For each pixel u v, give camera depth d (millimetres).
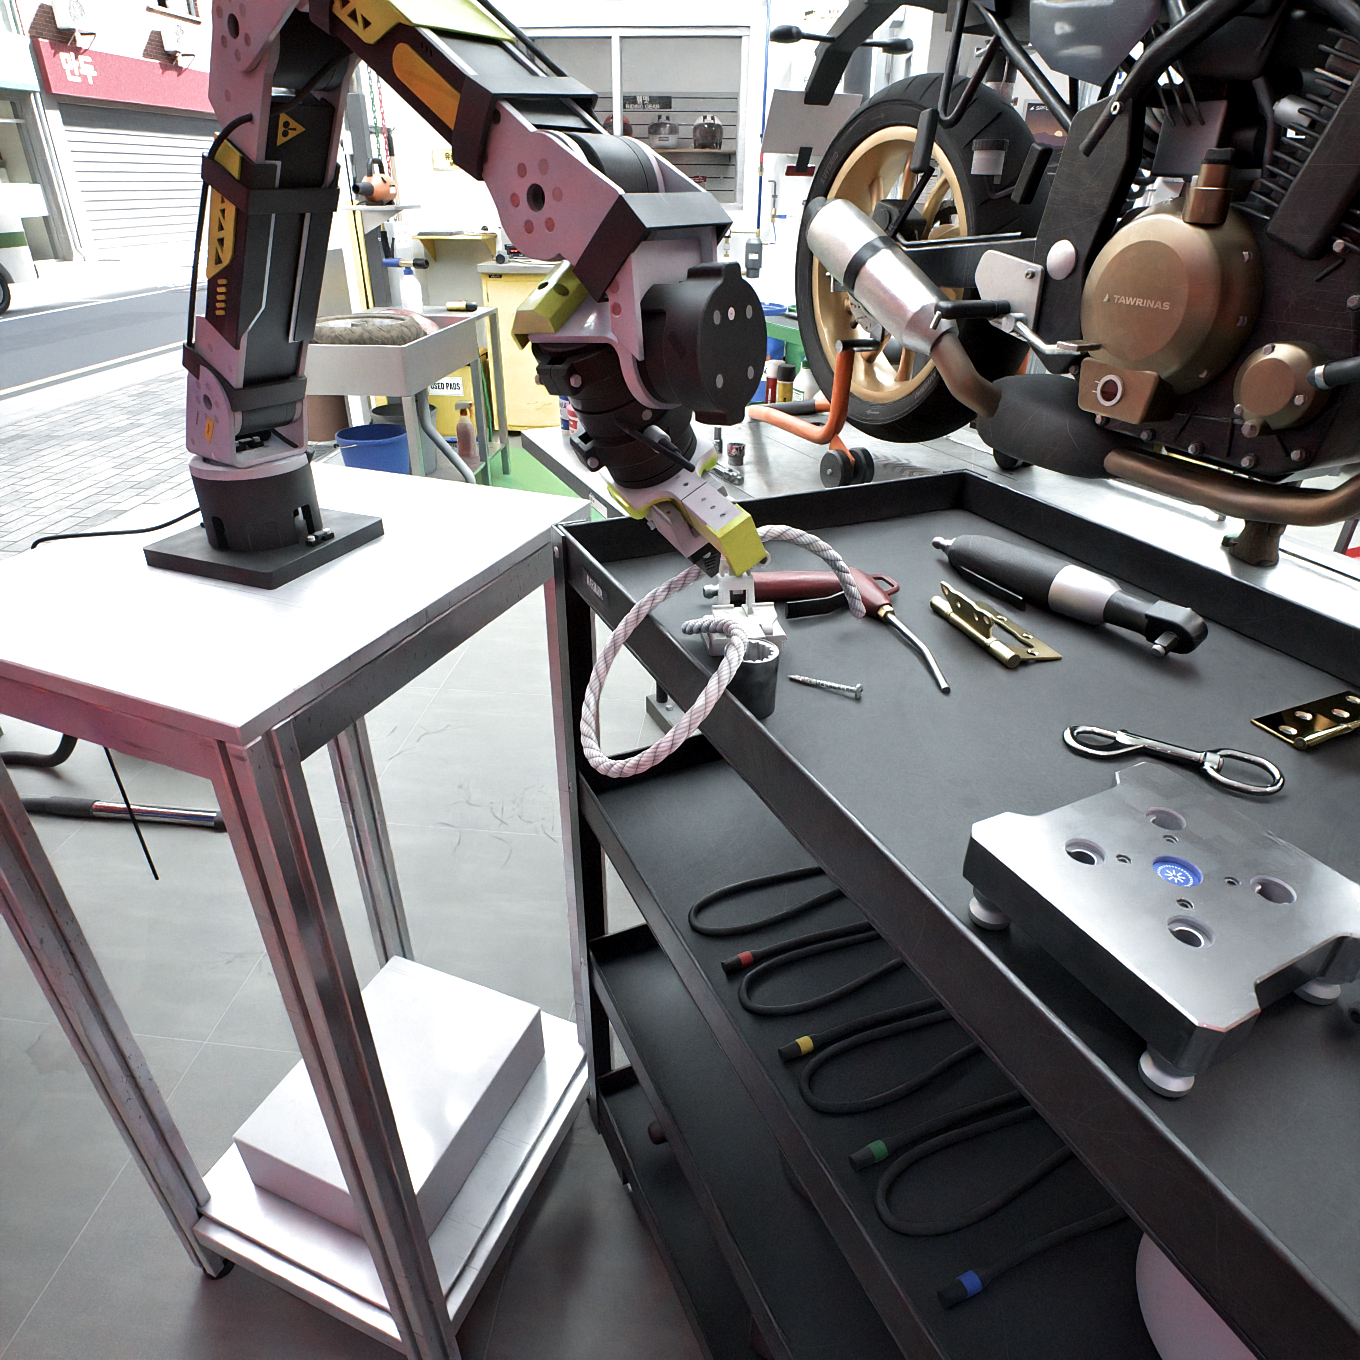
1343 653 601
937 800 480
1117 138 1021
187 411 681
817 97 1713
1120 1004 322
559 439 1872
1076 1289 489
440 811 1985
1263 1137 307
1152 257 974
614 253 390
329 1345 1056
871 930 734
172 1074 1383
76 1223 1173
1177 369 990
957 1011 355
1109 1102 286
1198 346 961
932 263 1357
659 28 4369
